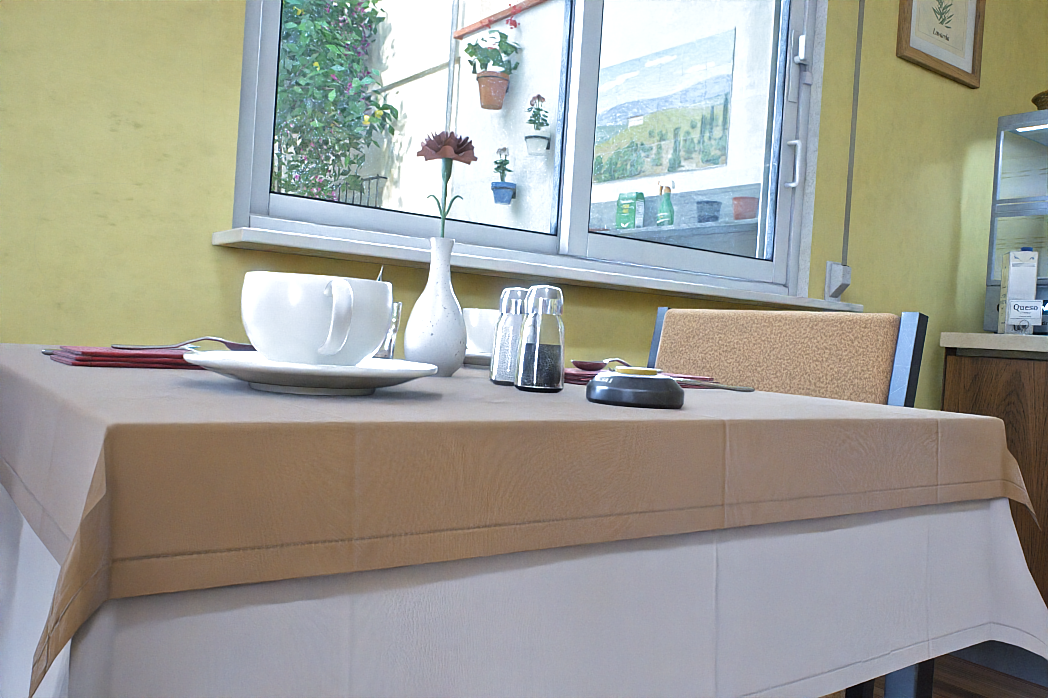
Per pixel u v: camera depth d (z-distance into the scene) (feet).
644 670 1.701
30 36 3.834
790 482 1.958
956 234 8.418
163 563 1.172
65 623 1.060
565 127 5.885
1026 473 7.353
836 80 7.207
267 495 1.258
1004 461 2.525
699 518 1.784
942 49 8.061
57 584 1.079
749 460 1.879
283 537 1.269
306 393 1.776
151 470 1.168
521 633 1.535
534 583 1.560
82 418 1.265
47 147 3.892
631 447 1.679
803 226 7.182
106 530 1.124
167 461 1.180
